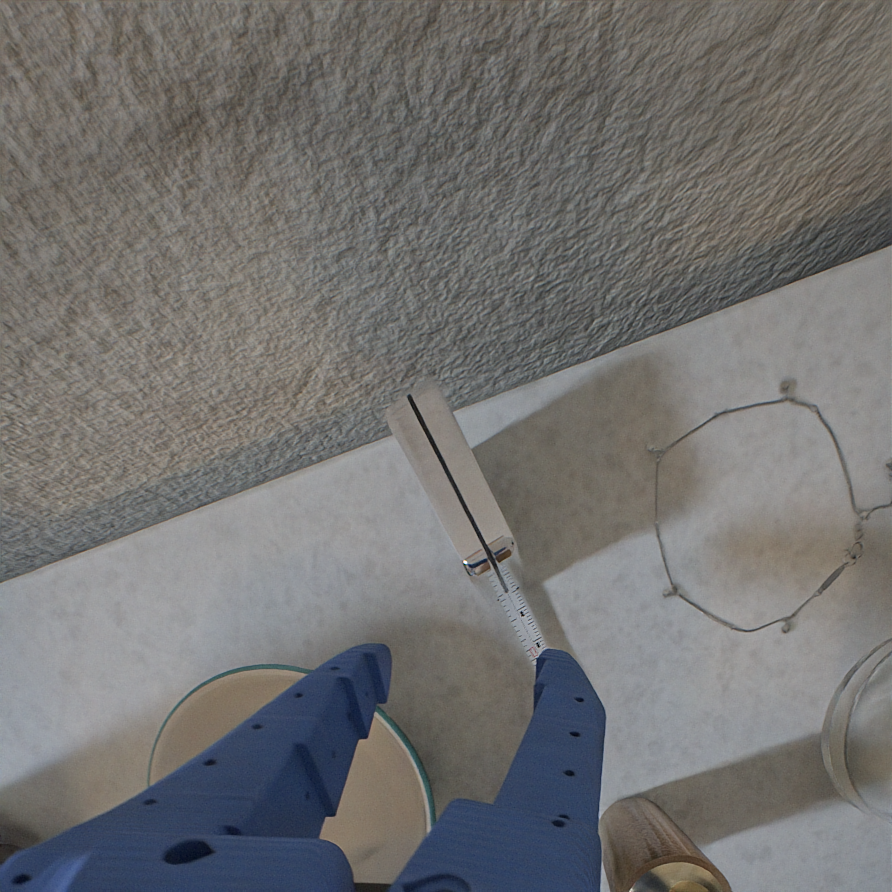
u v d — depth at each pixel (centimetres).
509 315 14.9
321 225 10.9
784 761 17.1
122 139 8.6
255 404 15.4
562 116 10.2
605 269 14.3
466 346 15.6
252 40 7.9
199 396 14.4
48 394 12.9
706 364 14.3
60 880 5.5
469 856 5.1
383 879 17.6
